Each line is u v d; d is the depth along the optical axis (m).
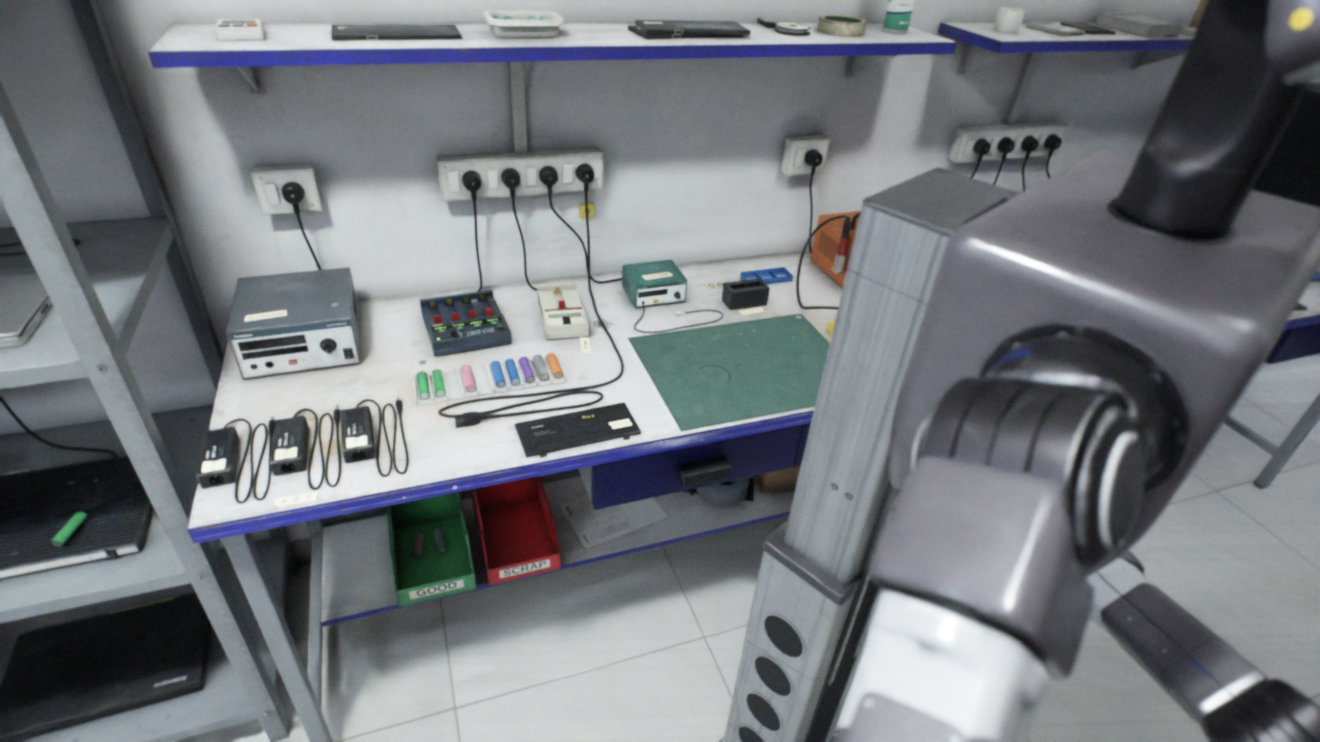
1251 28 0.432
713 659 1.753
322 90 1.296
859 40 1.401
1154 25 1.620
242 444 1.163
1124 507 0.377
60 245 0.870
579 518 1.878
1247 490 2.370
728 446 1.369
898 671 0.361
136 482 1.332
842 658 0.951
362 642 1.731
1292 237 0.501
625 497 1.353
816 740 1.092
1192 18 1.875
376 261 1.508
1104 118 1.968
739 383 1.380
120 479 1.336
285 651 1.276
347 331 1.307
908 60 1.663
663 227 1.695
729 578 1.952
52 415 1.462
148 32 1.166
